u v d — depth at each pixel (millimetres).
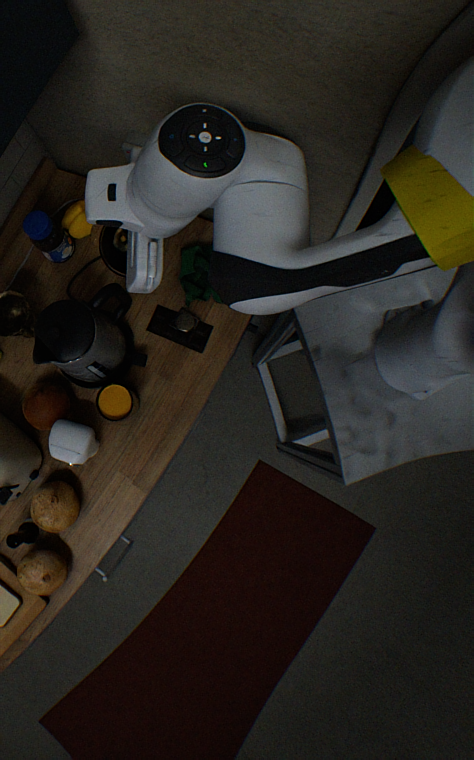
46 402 832
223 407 1475
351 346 611
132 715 1159
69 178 1073
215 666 1101
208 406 1506
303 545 1128
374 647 917
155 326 841
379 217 1311
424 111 173
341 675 931
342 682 927
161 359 820
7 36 413
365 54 275
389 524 989
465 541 895
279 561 1154
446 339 368
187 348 800
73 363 708
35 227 879
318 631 988
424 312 434
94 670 1315
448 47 224
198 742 1034
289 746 942
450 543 906
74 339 698
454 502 924
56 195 1077
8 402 962
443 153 159
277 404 1264
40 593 716
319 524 1125
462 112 151
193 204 332
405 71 261
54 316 730
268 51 372
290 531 1177
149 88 586
